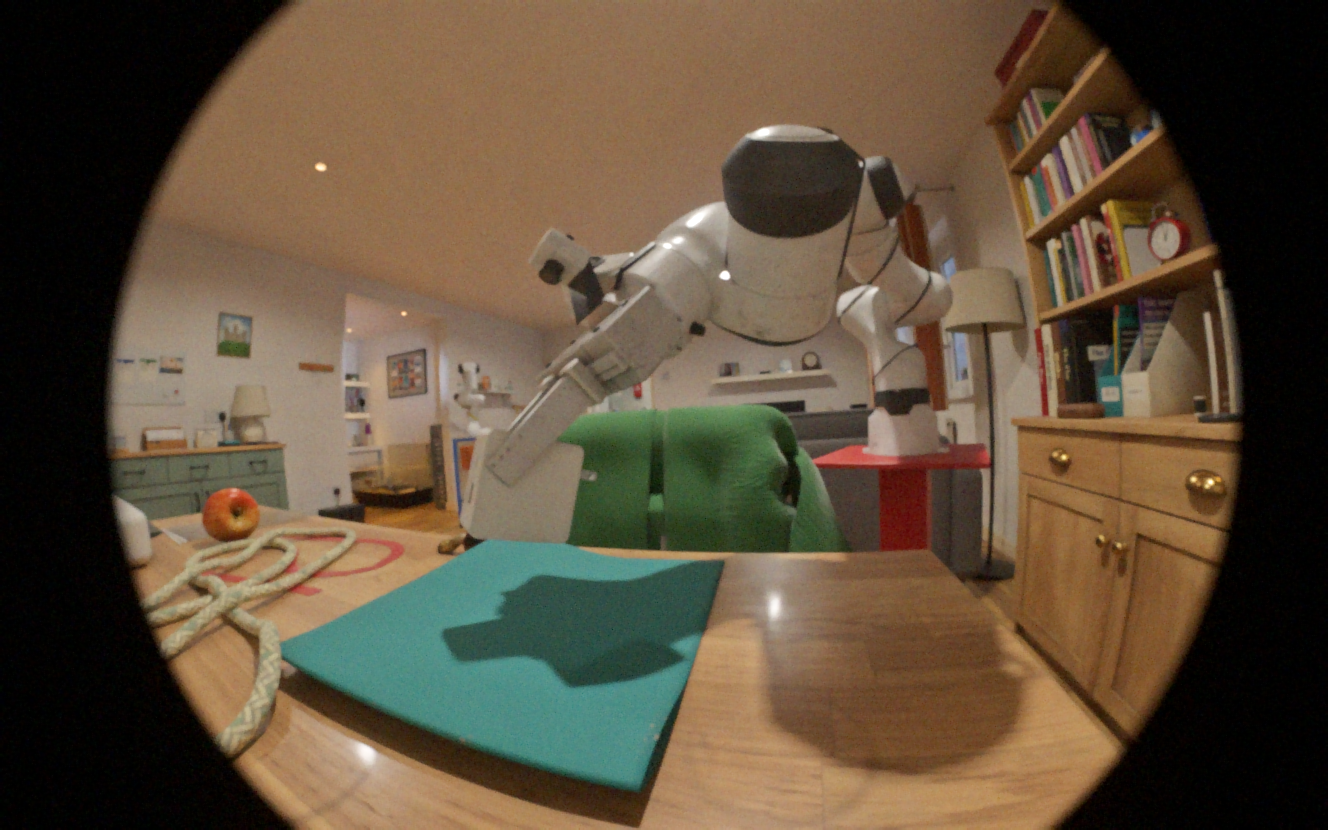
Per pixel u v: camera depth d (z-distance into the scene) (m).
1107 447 0.726
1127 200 0.762
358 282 2.975
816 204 0.237
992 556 1.822
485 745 0.122
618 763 0.116
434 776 0.116
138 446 1.384
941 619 0.210
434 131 1.535
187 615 0.191
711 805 0.109
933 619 0.212
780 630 0.228
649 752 0.121
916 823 0.087
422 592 0.257
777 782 0.116
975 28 1.023
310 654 0.160
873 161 0.519
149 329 1.449
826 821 0.096
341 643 0.175
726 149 1.930
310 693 0.151
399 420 4.872
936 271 2.915
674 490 0.676
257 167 1.388
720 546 0.640
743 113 1.649
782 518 0.598
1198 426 0.451
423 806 0.101
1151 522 0.574
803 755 0.128
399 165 1.718
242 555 0.321
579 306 0.294
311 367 2.546
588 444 0.734
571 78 1.368
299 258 2.421
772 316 0.315
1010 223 1.554
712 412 0.683
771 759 0.128
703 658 0.205
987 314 1.530
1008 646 0.167
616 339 0.232
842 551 0.602
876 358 0.819
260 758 0.100
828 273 0.287
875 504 1.495
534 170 1.980
